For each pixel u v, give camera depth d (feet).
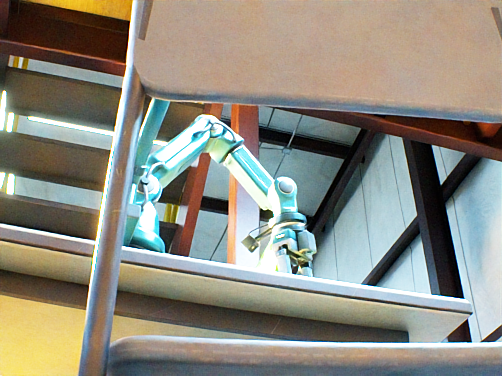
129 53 1.926
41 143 10.346
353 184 29.489
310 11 2.048
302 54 1.958
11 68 9.852
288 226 3.867
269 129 28.228
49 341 3.556
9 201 10.560
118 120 1.819
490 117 1.919
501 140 11.140
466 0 2.138
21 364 3.837
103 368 1.500
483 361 1.555
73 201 31.030
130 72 1.890
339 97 1.891
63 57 9.143
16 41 8.946
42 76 9.928
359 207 28.356
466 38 2.048
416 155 21.416
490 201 18.504
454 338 17.263
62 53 9.085
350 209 29.152
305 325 3.244
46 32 9.581
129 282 3.022
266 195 4.135
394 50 1.994
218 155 4.280
